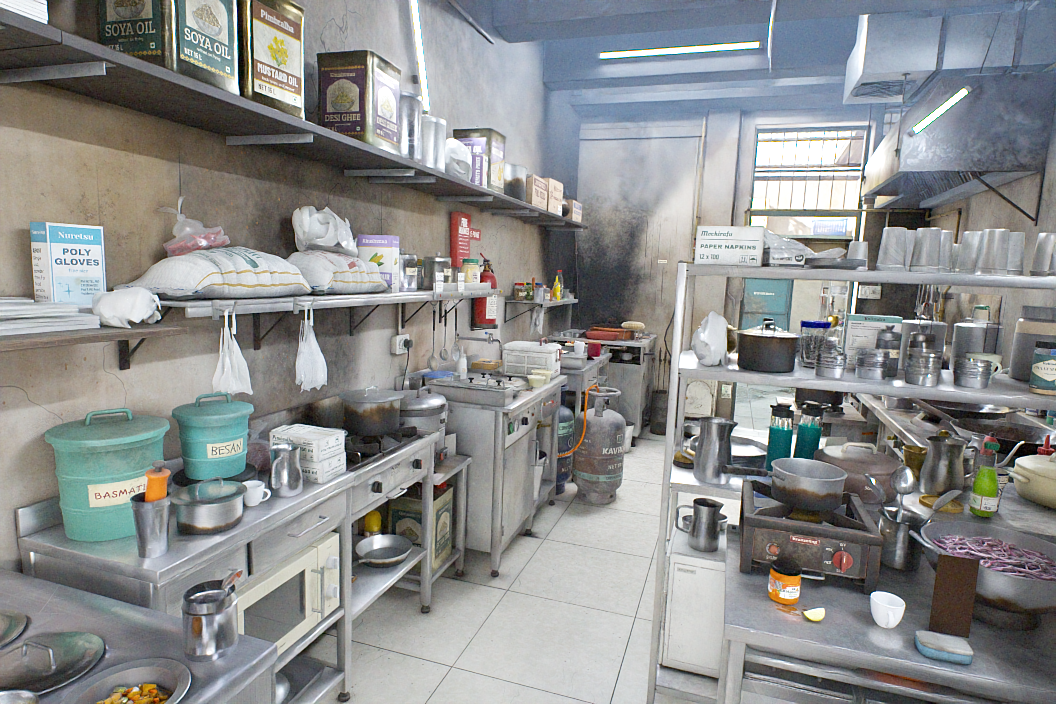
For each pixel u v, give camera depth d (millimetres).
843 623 1294
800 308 9021
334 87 2182
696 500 2098
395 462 2225
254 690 1081
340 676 2043
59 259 1380
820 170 5593
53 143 1444
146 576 1314
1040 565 1310
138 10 1401
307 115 2272
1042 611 1244
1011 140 3334
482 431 2909
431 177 2583
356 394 2416
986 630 1290
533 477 3434
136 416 1555
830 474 1599
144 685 1026
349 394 2418
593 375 4616
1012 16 3269
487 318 3783
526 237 4752
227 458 1693
